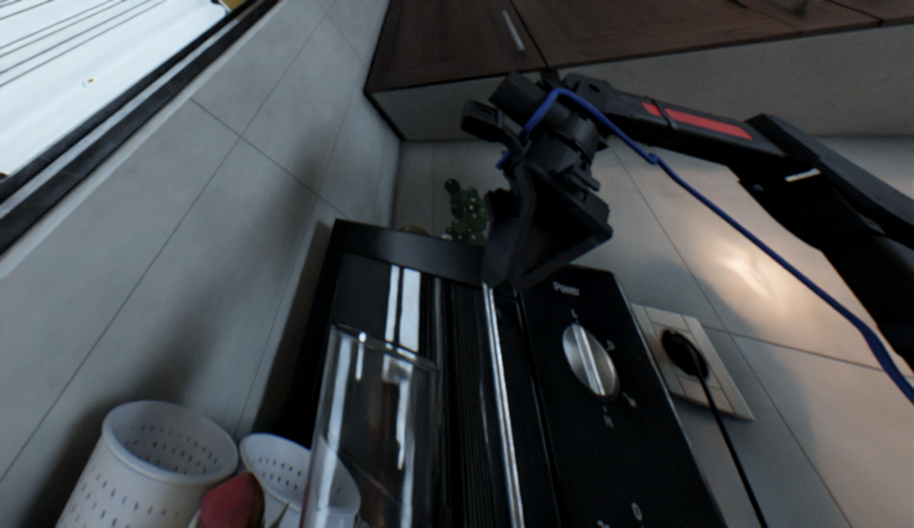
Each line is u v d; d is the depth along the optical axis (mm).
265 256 376
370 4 1029
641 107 294
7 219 249
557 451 201
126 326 246
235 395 298
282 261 395
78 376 216
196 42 587
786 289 356
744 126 290
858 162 409
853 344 310
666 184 493
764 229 402
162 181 303
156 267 276
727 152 275
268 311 356
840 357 308
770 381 316
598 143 257
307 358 318
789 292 354
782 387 310
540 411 221
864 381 293
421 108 721
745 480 247
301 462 249
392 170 766
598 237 164
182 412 236
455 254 329
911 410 273
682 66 435
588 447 197
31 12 918
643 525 169
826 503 260
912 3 324
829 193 239
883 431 272
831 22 348
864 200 220
